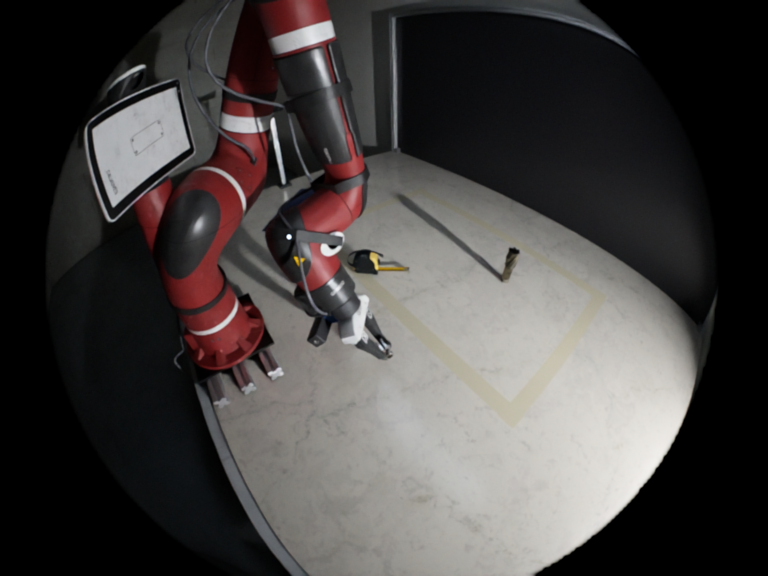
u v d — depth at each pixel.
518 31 0.737
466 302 0.737
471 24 0.865
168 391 1.226
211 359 0.561
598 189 0.824
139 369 1.304
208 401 0.532
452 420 0.506
